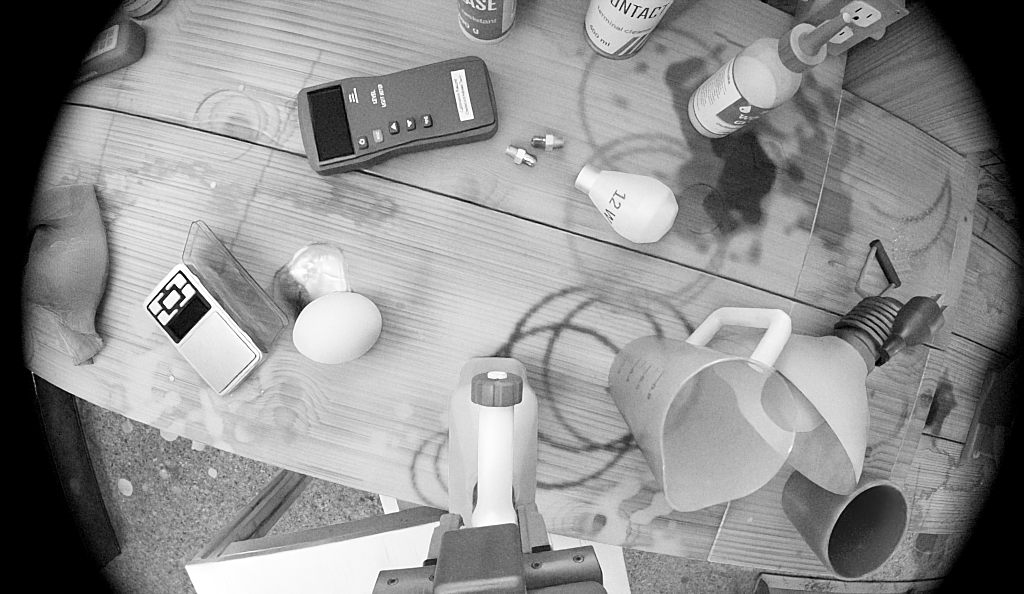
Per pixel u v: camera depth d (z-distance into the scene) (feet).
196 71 1.283
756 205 1.458
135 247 1.304
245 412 1.370
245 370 1.308
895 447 1.573
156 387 1.340
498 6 1.153
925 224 1.520
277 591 1.626
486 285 1.404
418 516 1.741
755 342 1.139
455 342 1.409
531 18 1.358
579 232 1.419
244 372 1.309
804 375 1.017
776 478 1.534
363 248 1.367
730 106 1.193
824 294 1.501
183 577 4.451
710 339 1.334
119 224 1.294
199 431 1.361
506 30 1.312
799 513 1.395
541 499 1.467
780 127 1.447
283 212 1.339
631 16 1.135
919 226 1.517
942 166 1.513
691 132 1.424
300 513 4.512
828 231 1.486
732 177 1.445
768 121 1.442
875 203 1.496
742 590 5.001
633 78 1.397
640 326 1.454
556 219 1.408
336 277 1.364
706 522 1.523
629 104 1.402
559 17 1.365
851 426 0.976
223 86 1.295
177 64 1.275
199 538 4.440
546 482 1.464
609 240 1.427
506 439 0.729
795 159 1.459
